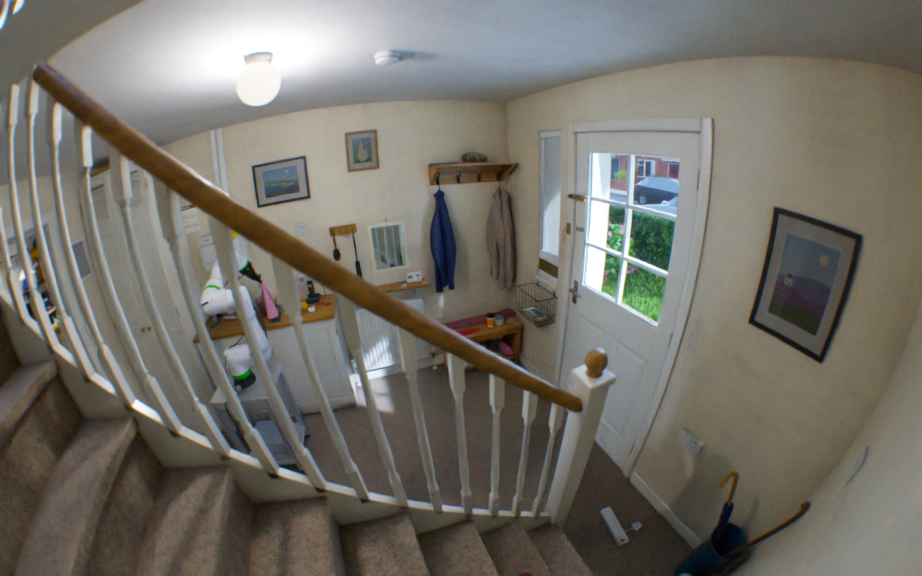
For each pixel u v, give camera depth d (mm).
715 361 1129
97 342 413
